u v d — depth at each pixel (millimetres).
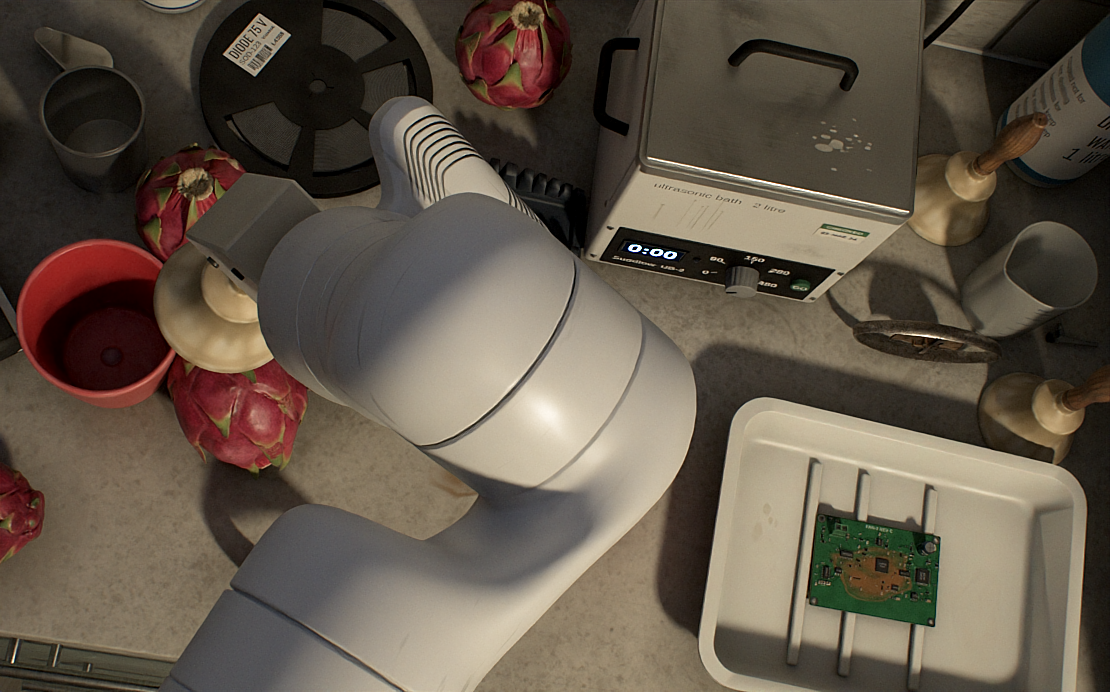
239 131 1092
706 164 944
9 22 1086
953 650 1087
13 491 926
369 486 1039
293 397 975
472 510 420
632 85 1025
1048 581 1097
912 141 980
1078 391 1068
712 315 1131
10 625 964
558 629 1036
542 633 1033
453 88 1143
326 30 1125
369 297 376
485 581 370
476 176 551
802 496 1099
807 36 988
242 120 1090
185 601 991
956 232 1182
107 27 1101
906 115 985
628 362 387
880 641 1078
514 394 371
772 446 1105
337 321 399
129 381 1019
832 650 1068
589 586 1049
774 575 1076
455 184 549
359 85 1116
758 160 953
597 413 380
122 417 1018
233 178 983
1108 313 1203
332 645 349
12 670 1040
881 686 1068
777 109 967
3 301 994
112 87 1031
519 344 368
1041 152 1179
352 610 350
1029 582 1113
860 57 992
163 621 984
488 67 1060
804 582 1073
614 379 383
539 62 1059
